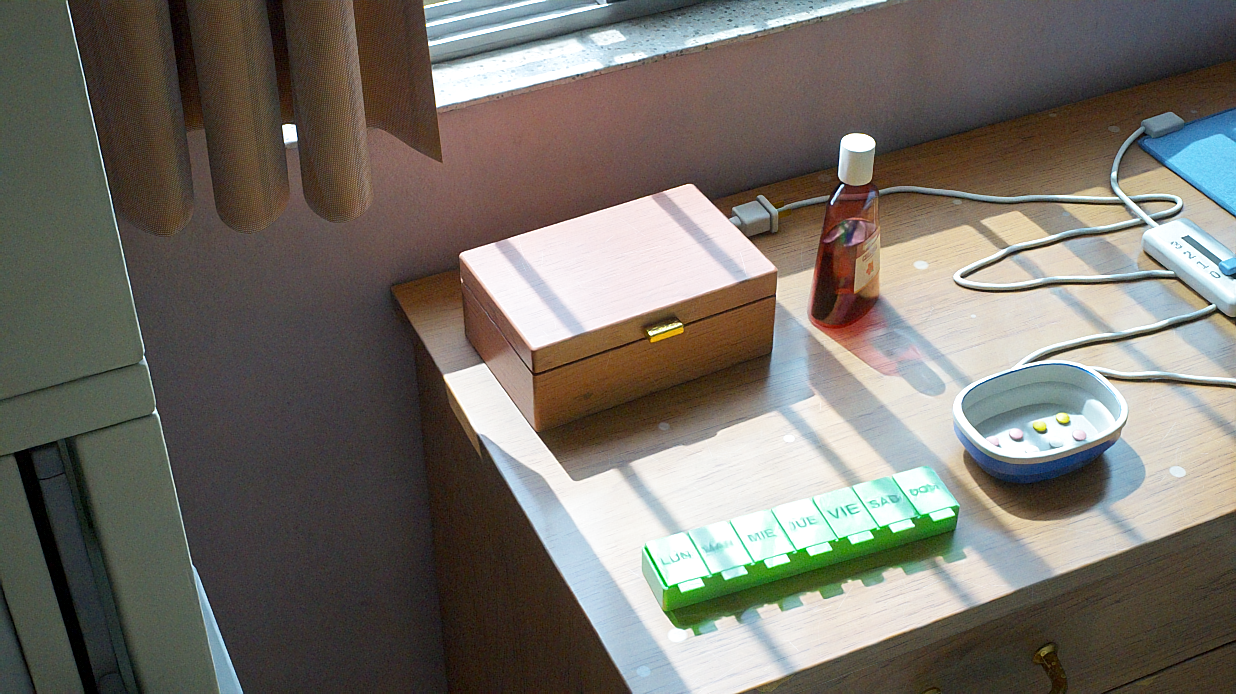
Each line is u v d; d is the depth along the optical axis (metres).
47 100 0.323
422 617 1.683
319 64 1.106
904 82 1.543
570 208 1.469
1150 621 1.296
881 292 1.418
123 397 0.369
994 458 1.223
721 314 1.310
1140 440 1.282
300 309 1.414
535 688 1.405
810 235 1.478
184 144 1.156
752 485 1.249
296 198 1.352
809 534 1.177
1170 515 1.223
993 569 1.185
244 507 1.510
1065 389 1.300
